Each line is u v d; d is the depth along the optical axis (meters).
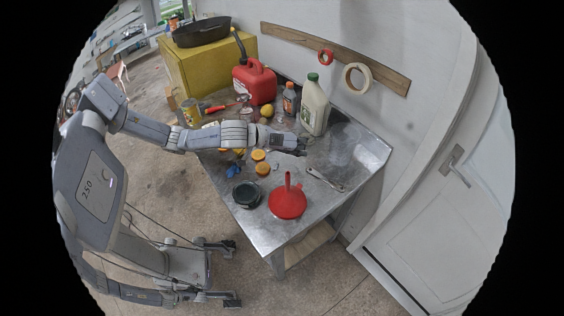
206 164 0.743
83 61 3.232
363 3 0.462
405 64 0.483
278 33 0.843
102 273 0.402
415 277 0.997
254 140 0.549
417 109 0.527
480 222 0.509
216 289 1.198
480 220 0.508
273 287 1.223
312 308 1.123
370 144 0.751
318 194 0.661
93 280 0.310
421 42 0.398
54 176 0.198
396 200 0.766
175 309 1.065
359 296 1.151
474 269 0.556
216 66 1.001
